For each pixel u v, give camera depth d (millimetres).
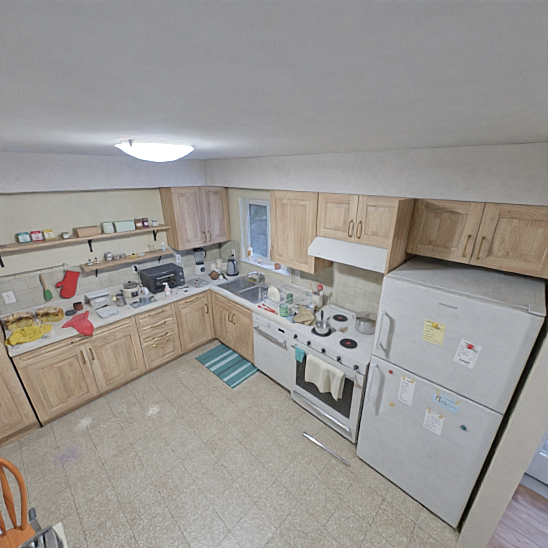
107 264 2893
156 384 3080
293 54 355
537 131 993
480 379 1451
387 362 1828
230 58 369
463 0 243
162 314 3102
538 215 1412
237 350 3455
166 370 3298
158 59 373
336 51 346
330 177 2163
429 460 1800
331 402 2409
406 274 1706
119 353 2851
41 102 606
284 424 2596
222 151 1988
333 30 295
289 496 2019
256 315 2911
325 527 1843
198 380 3142
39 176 2234
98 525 1849
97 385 2767
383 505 1966
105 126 921
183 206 3238
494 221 1543
